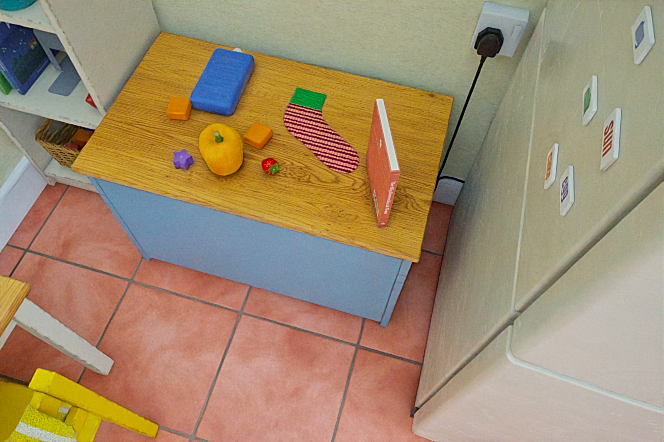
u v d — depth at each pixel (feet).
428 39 3.418
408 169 3.283
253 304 4.350
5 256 4.509
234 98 3.420
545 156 1.985
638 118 1.242
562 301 1.423
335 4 3.388
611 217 1.272
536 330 1.580
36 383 2.282
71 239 4.612
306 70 3.698
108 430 3.825
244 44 3.929
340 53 3.737
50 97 3.850
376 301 3.828
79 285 4.392
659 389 1.581
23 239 4.597
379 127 2.730
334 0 3.364
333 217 3.091
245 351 4.148
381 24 3.421
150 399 3.943
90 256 4.533
